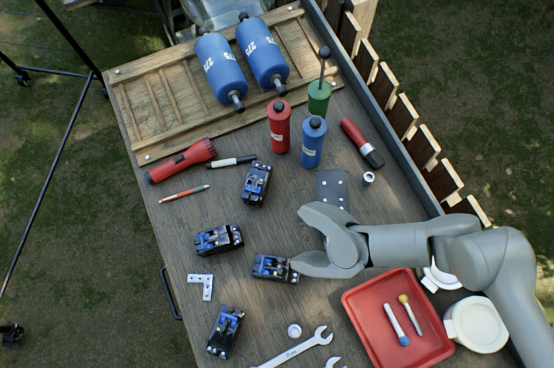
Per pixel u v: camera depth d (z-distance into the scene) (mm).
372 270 892
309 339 842
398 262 527
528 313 389
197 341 857
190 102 1052
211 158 1006
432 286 804
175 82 1076
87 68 2020
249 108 1037
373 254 538
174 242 935
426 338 835
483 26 2000
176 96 1060
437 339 833
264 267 838
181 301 887
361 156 989
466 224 479
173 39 1870
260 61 983
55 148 1868
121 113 1051
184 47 1115
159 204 969
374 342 837
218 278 901
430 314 834
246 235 933
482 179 1720
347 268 554
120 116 1061
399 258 522
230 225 890
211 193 973
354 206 945
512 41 1953
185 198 972
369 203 946
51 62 2031
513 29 1975
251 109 1036
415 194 949
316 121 788
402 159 936
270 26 1111
